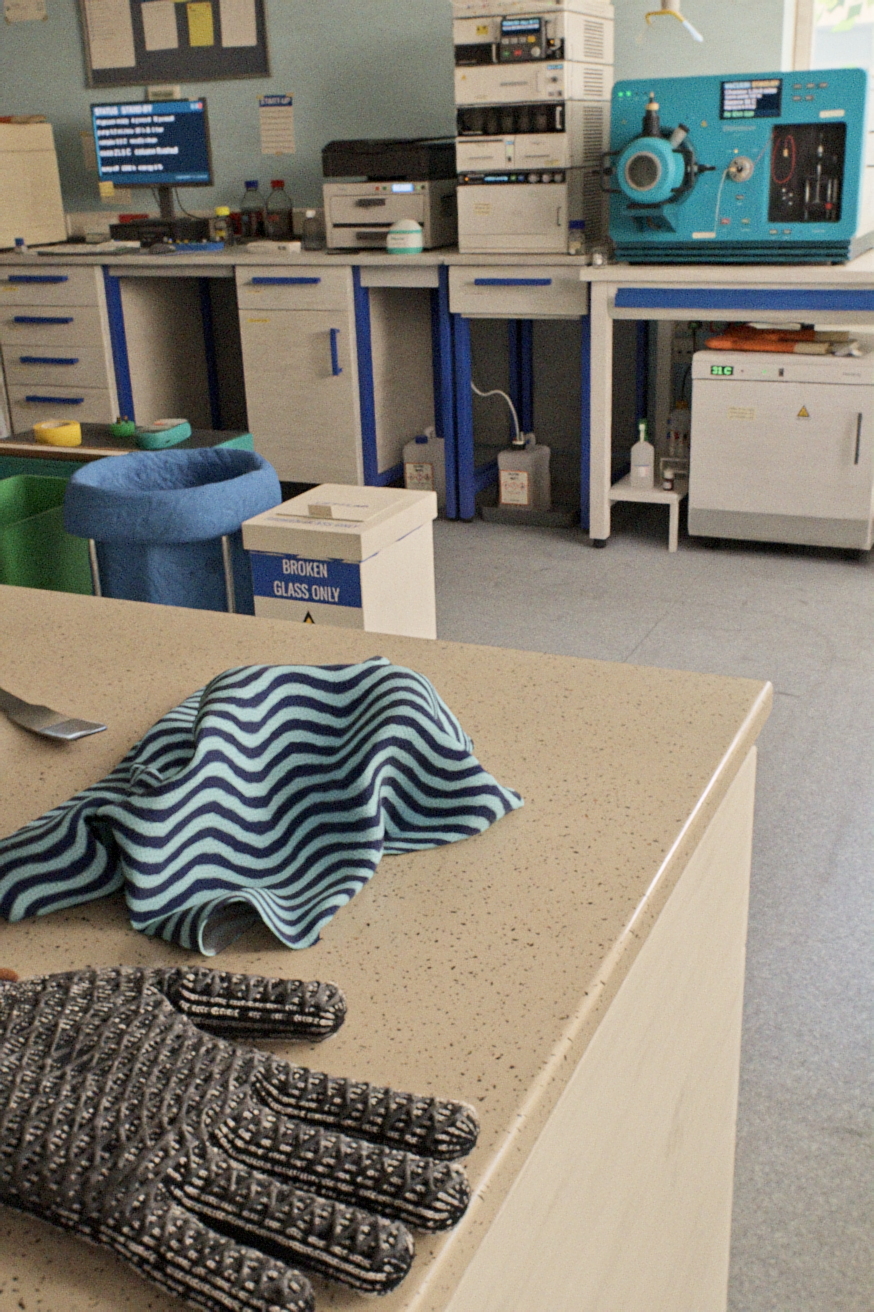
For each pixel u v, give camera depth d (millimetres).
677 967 717
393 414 4915
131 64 5339
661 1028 699
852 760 2805
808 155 3748
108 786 766
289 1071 495
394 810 699
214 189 5388
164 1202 437
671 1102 745
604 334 4066
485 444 5264
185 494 2492
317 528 2393
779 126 3754
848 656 3358
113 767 794
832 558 4127
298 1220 429
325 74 5029
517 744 803
